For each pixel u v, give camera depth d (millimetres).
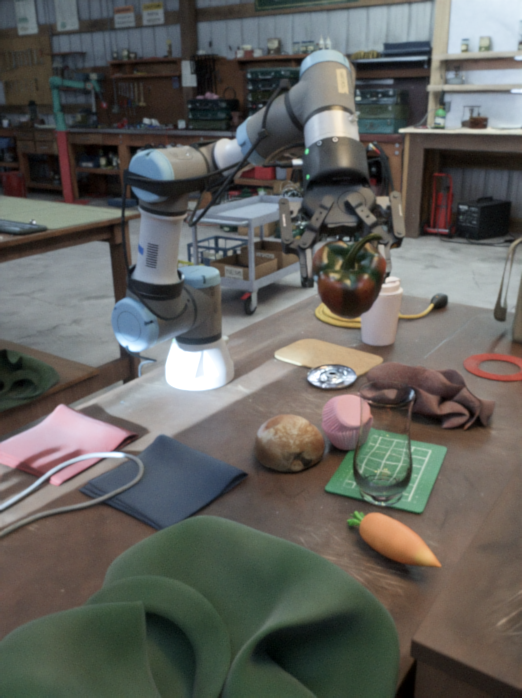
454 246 5927
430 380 1093
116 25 8523
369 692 546
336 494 879
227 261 4399
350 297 651
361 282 646
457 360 1312
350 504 857
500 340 1414
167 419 1089
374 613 579
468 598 556
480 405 1032
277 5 7171
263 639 561
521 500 689
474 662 494
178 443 974
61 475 920
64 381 2558
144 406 1136
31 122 9166
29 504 866
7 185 8468
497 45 5959
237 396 1169
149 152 945
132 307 1044
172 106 8380
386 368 1143
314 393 1176
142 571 610
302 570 599
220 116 7304
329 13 6928
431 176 6627
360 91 6368
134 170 961
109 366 2750
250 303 4110
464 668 495
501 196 6482
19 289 4783
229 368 1220
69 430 1041
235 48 7674
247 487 897
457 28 6106
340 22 6871
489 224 6152
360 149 739
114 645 538
